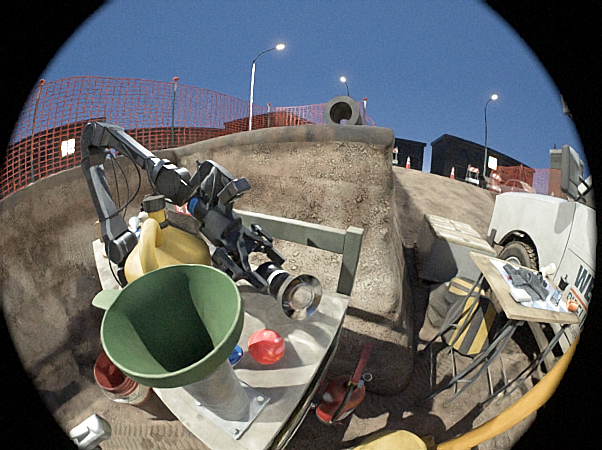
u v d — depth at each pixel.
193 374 0.064
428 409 0.542
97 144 0.194
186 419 0.138
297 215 1.093
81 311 0.653
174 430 0.433
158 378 0.053
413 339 1.032
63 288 0.590
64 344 0.418
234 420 0.154
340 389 0.413
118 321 0.087
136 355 0.081
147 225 0.180
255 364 0.254
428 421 0.468
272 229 0.477
